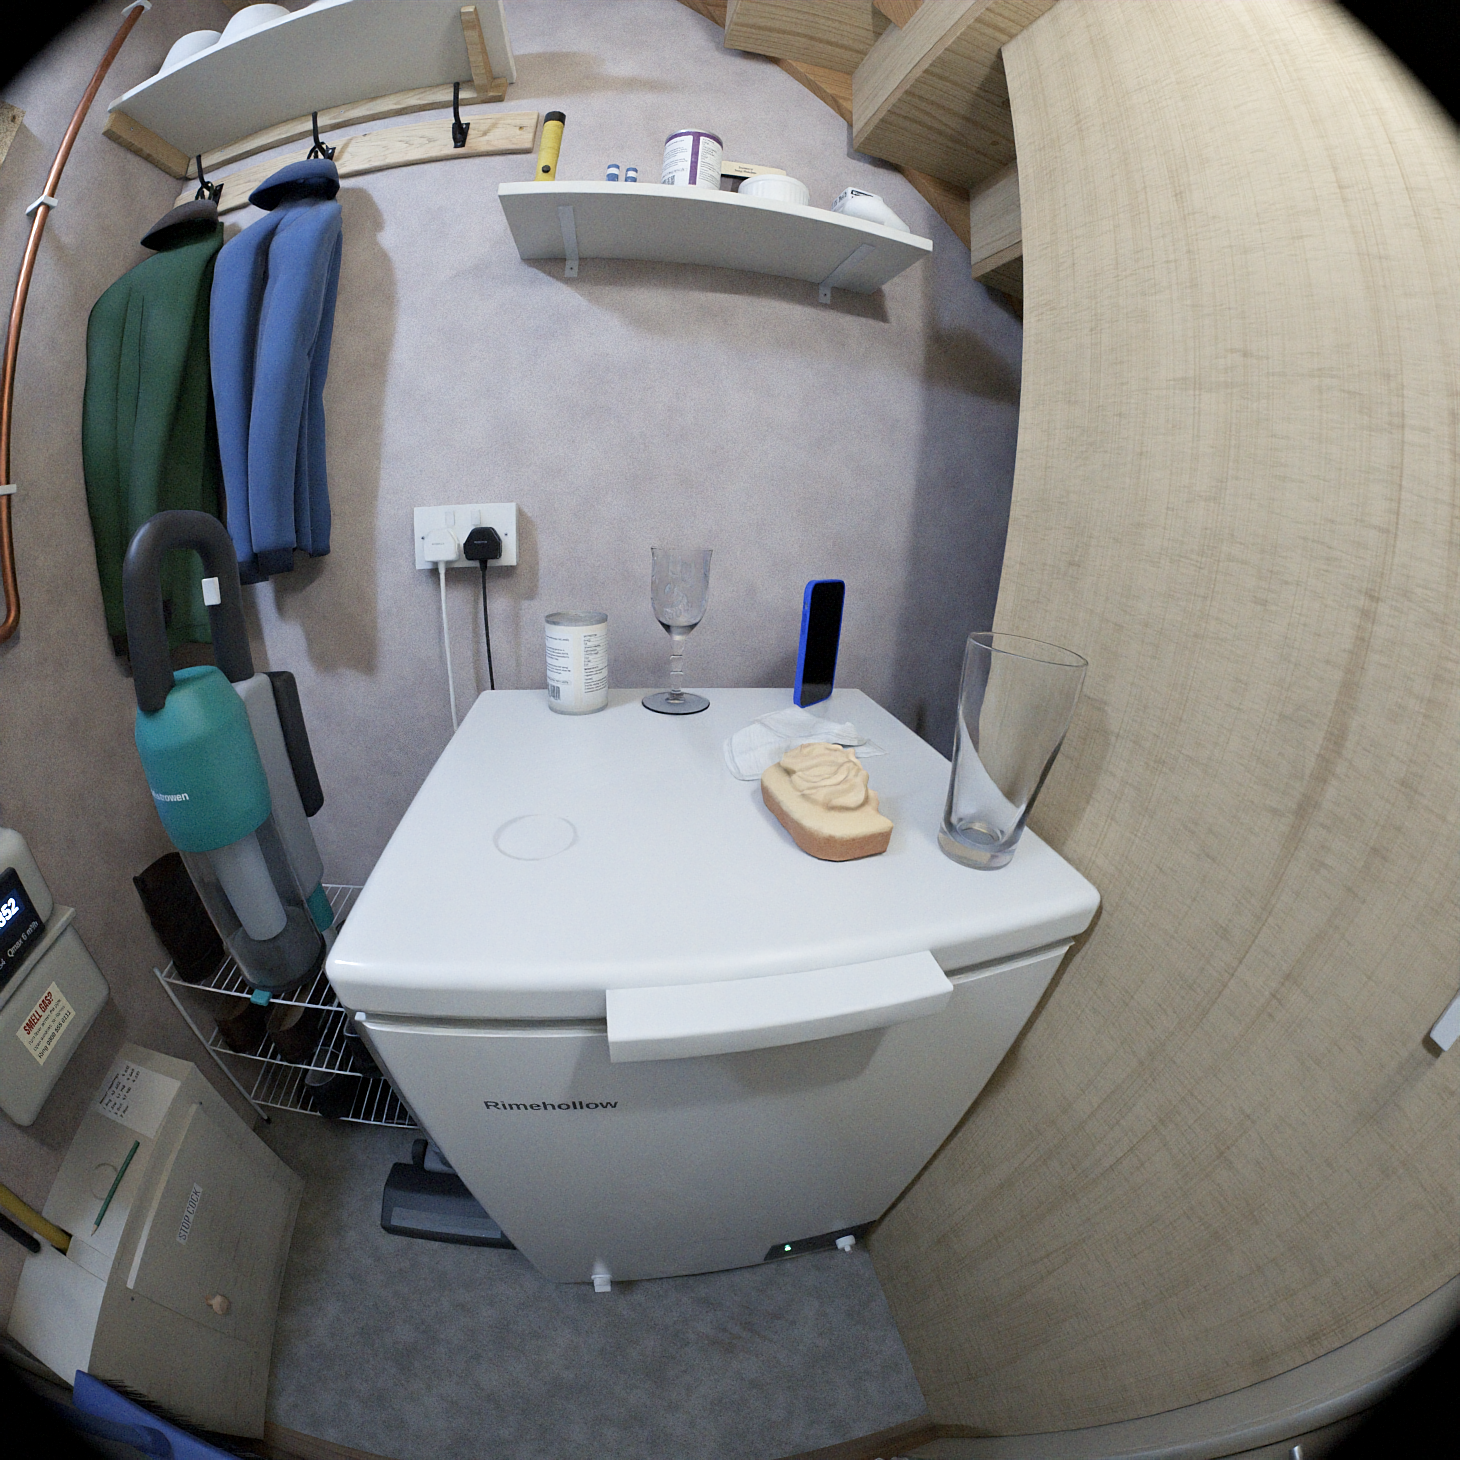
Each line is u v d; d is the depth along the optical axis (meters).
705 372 0.672
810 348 0.679
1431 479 0.092
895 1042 0.358
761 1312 0.550
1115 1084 0.304
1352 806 0.162
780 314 0.652
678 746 0.554
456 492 0.675
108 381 0.342
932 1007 0.285
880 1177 0.498
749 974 0.290
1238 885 0.236
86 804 0.451
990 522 0.831
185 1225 0.289
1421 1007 0.092
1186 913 0.275
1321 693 0.184
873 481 0.774
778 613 0.831
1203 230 0.172
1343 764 0.169
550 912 0.313
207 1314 0.220
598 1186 0.390
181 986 0.601
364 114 0.365
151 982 0.528
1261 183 0.108
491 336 0.597
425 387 0.607
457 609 0.739
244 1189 0.441
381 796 0.824
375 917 0.285
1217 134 0.112
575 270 0.577
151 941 0.552
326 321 0.492
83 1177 0.210
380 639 0.730
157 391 0.374
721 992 0.280
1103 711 0.364
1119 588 0.339
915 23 0.273
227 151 0.308
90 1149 0.251
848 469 0.761
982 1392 0.283
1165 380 0.256
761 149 0.530
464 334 0.588
